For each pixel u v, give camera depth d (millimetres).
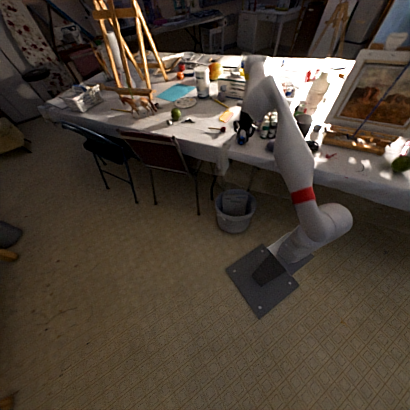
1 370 1050
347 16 2316
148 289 1241
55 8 2431
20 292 1306
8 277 1381
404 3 550
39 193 1899
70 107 1369
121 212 1655
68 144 2406
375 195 777
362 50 642
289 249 615
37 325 1171
